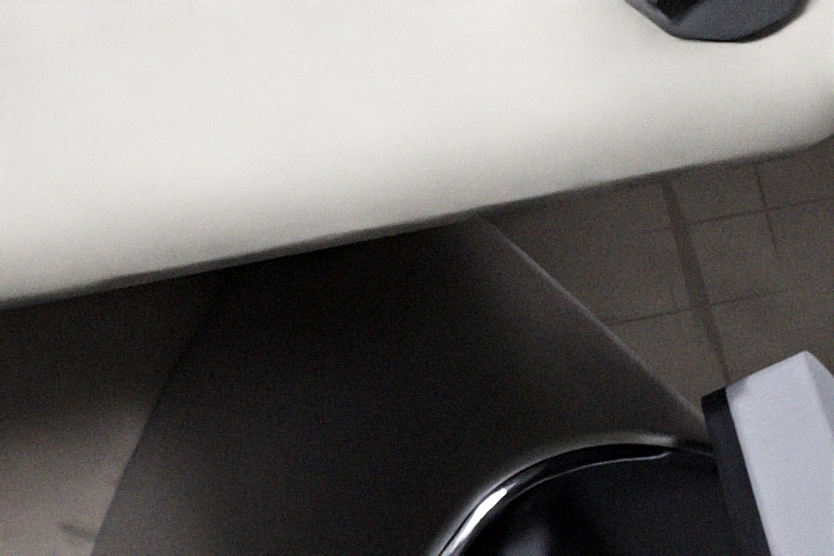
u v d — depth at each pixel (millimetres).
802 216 233
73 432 228
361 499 152
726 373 237
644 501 136
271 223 120
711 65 119
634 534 137
